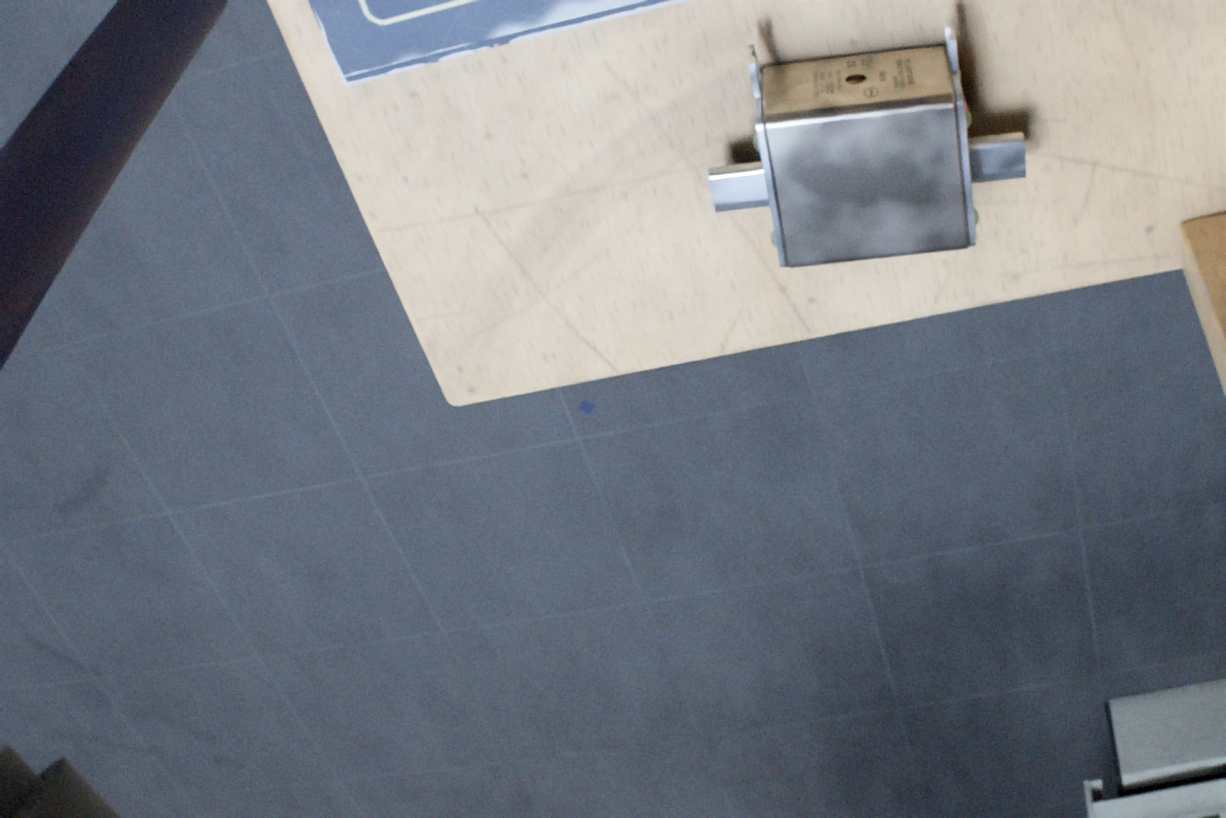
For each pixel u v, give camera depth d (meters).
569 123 0.417
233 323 1.460
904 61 0.388
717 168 0.406
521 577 1.637
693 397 1.470
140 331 1.475
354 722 1.813
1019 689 1.688
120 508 1.627
